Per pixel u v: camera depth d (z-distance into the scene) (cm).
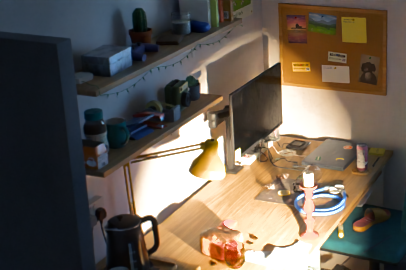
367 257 404.2
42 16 286.0
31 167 173.3
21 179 175.4
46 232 177.3
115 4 324.5
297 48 446.6
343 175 412.3
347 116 449.7
